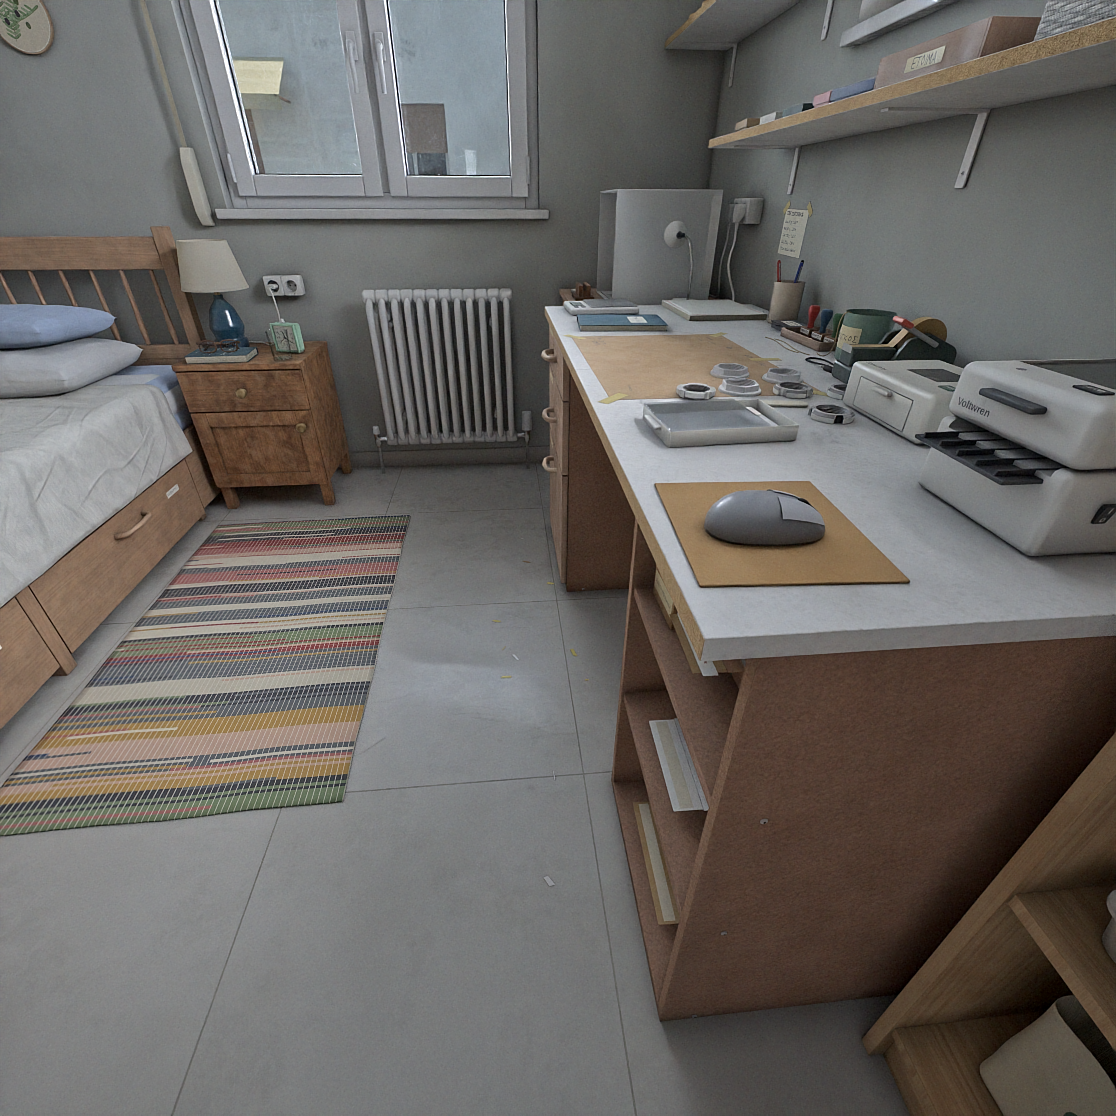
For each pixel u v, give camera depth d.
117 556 1.571
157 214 1.919
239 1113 0.716
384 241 2.023
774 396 0.872
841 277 1.261
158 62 1.694
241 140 1.858
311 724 1.247
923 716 0.469
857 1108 0.721
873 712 0.460
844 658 0.421
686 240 1.707
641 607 0.807
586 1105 0.723
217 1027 0.791
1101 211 0.713
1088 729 0.501
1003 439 0.514
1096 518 0.448
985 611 0.410
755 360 1.071
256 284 2.060
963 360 0.937
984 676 0.448
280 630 1.522
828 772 0.500
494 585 1.710
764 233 1.614
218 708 1.286
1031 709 0.477
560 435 1.468
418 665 1.412
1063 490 0.436
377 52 1.733
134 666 1.402
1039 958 0.625
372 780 1.130
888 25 1.038
